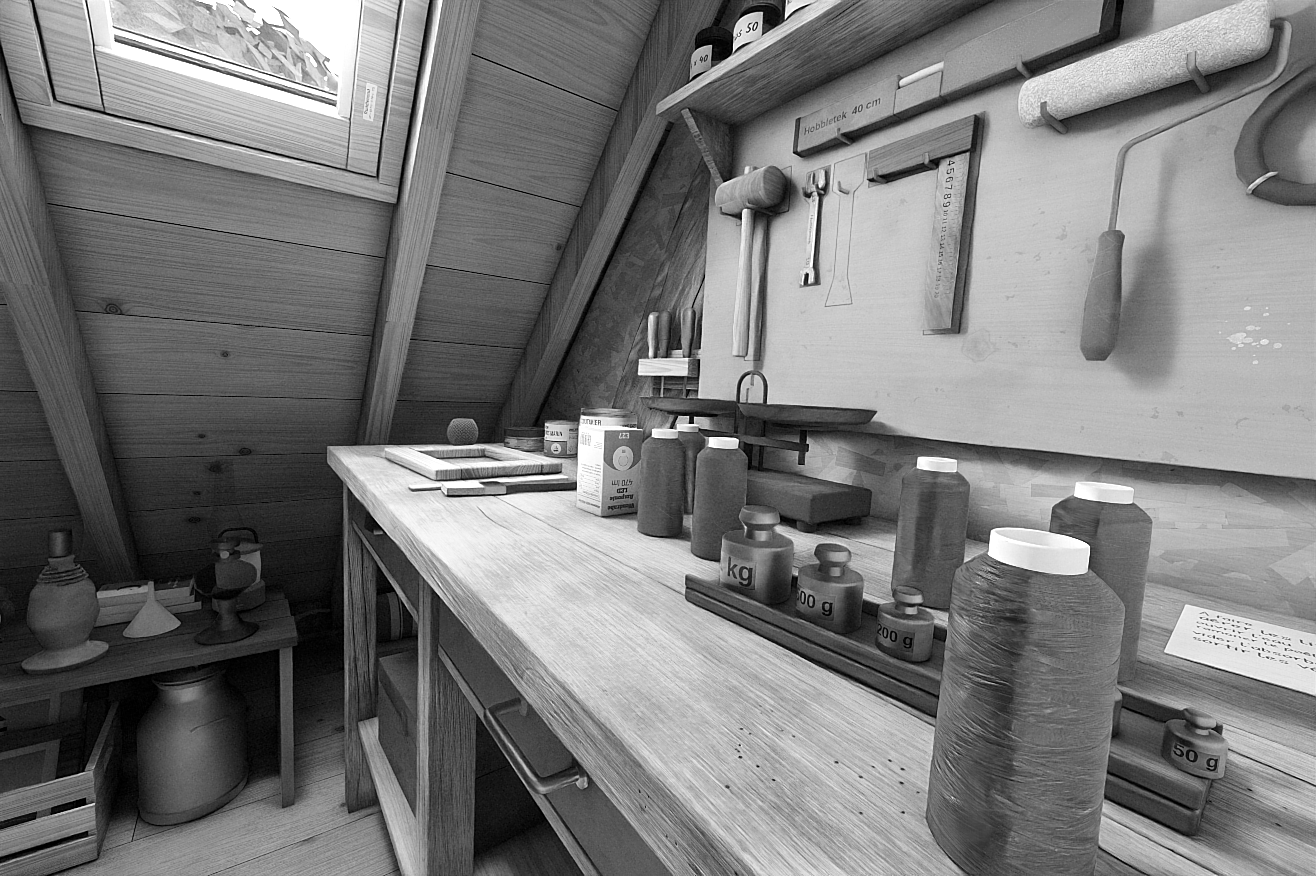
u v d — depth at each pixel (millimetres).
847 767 256
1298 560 489
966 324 682
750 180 888
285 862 1169
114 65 799
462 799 722
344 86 930
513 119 1094
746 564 415
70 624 1097
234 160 932
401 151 1022
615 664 340
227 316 1167
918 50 725
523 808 998
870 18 694
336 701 1750
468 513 703
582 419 1048
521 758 390
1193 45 480
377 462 1073
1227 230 500
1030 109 584
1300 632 442
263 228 1066
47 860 1105
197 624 1317
